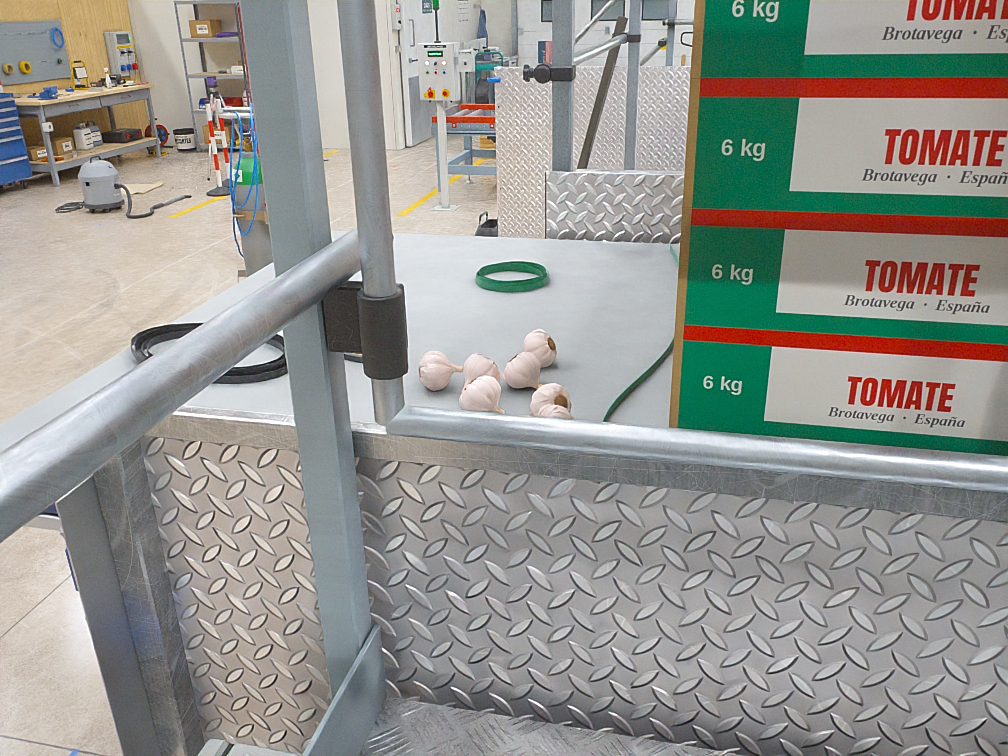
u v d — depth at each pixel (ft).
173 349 1.664
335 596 2.850
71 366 15.132
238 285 5.734
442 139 25.021
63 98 29.938
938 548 2.510
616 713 3.037
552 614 2.929
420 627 3.088
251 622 3.273
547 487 2.734
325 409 2.565
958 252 2.288
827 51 2.175
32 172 31.993
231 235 23.442
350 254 2.352
